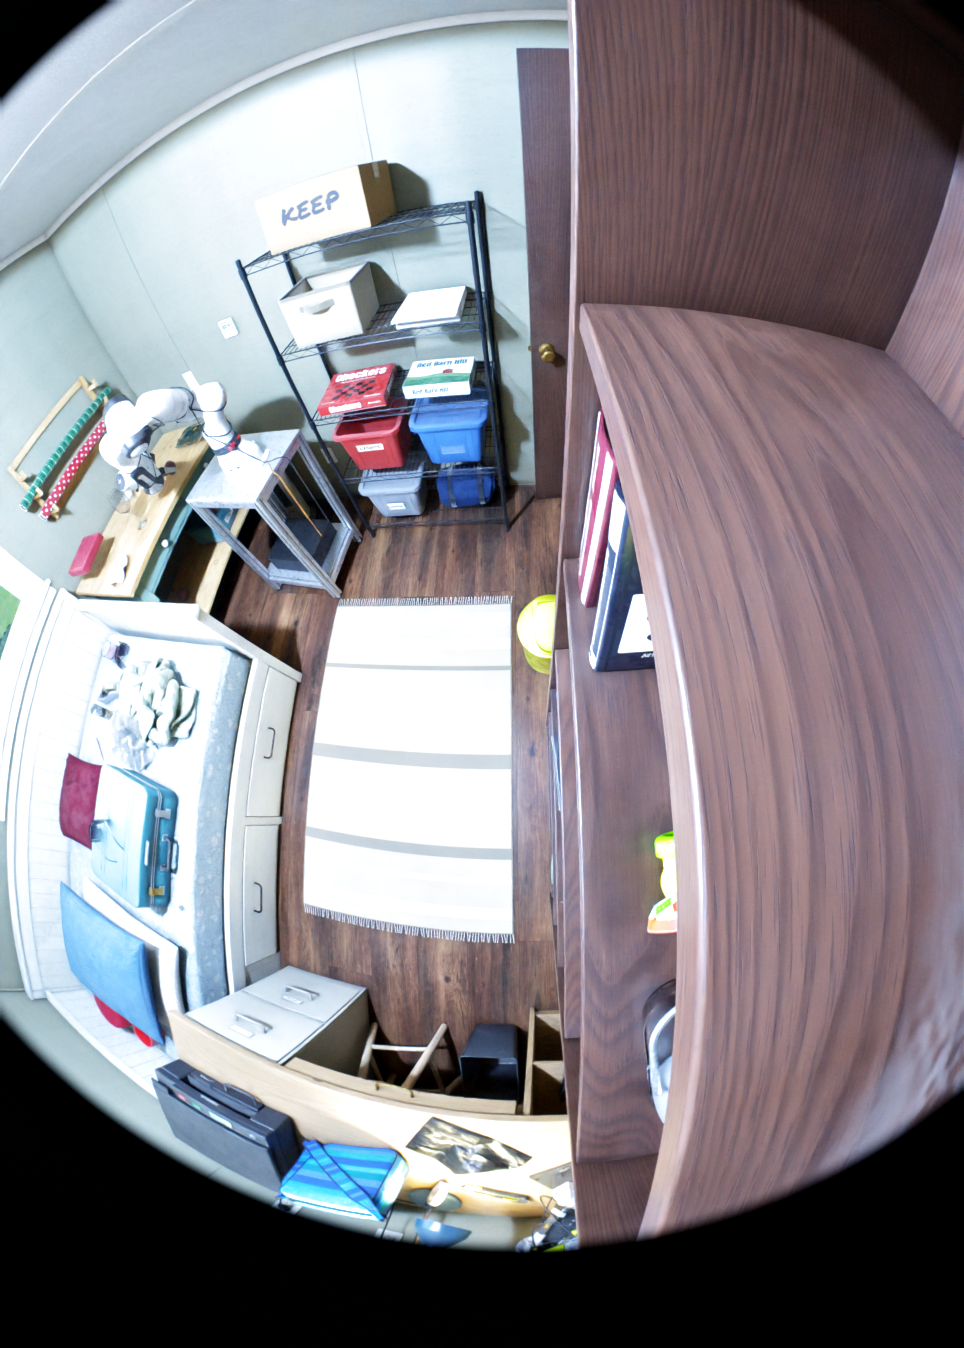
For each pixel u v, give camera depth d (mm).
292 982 793
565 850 489
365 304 1133
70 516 1080
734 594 93
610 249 163
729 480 114
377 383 1428
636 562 242
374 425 1761
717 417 131
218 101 447
